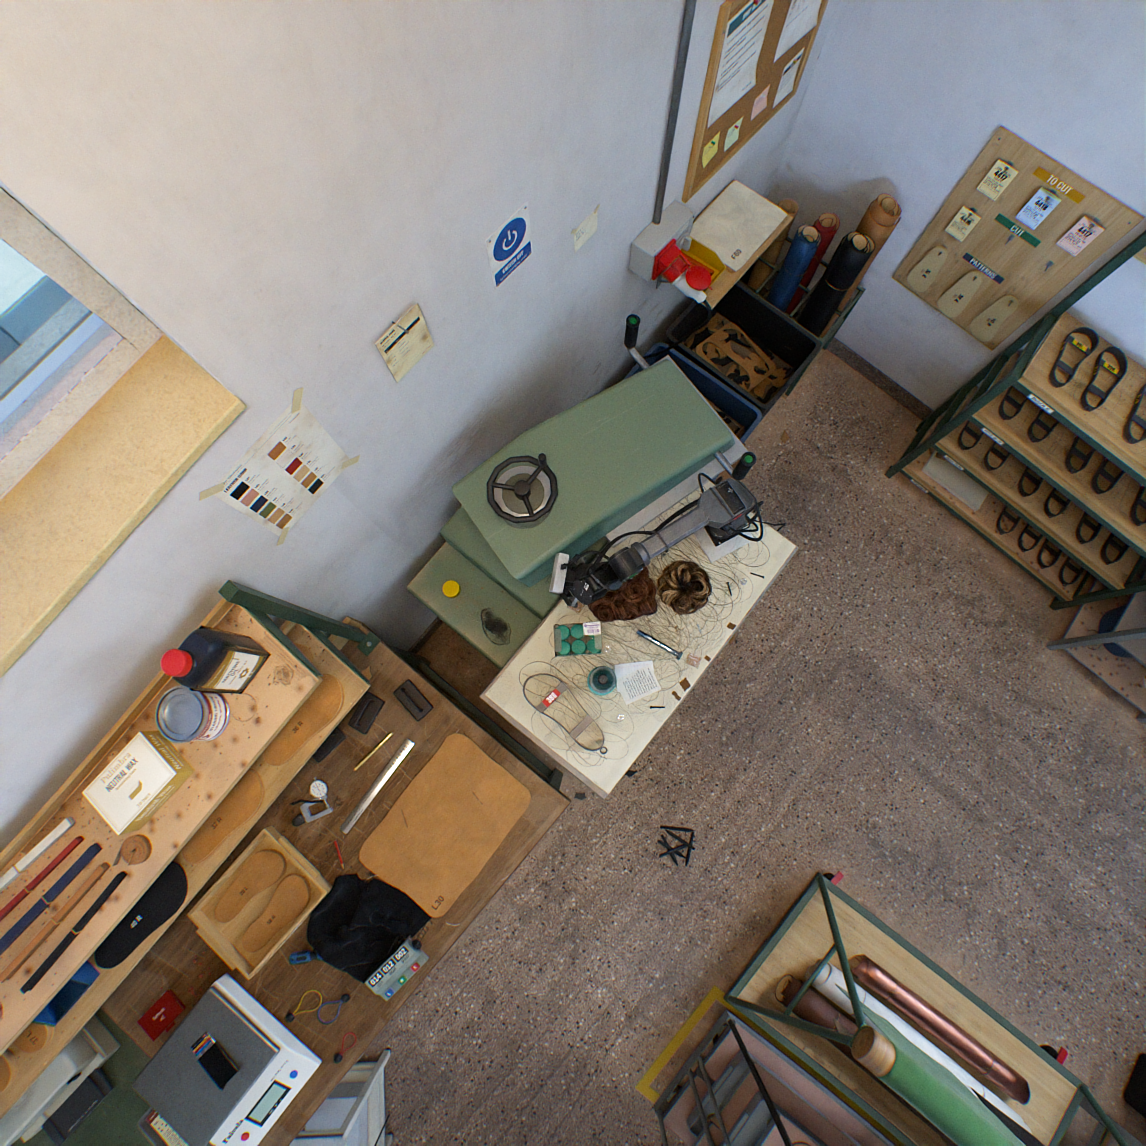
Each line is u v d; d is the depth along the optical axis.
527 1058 2.457
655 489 1.710
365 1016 1.708
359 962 1.708
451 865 1.797
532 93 1.025
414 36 0.769
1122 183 1.693
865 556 2.913
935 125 1.903
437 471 1.774
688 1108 2.223
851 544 2.924
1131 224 1.744
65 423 0.920
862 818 2.675
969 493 2.811
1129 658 2.730
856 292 2.708
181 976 1.718
